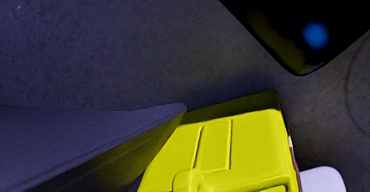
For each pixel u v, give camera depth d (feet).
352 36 0.259
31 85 0.442
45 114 0.166
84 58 0.409
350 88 0.372
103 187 0.212
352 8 0.246
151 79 0.409
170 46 0.385
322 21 0.269
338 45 0.266
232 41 0.370
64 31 0.395
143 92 0.419
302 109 0.396
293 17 0.260
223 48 0.376
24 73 0.435
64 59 0.414
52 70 0.425
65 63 0.416
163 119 0.253
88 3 0.373
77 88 0.432
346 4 0.245
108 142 0.180
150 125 0.231
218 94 0.405
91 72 0.417
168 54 0.390
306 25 0.262
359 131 0.397
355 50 0.348
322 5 0.250
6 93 0.458
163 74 0.403
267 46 0.292
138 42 0.388
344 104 0.383
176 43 0.382
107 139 0.181
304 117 0.401
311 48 0.272
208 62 0.387
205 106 0.415
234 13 0.283
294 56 0.283
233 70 0.387
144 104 0.427
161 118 0.250
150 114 0.243
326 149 0.418
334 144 0.413
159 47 0.387
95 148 0.168
